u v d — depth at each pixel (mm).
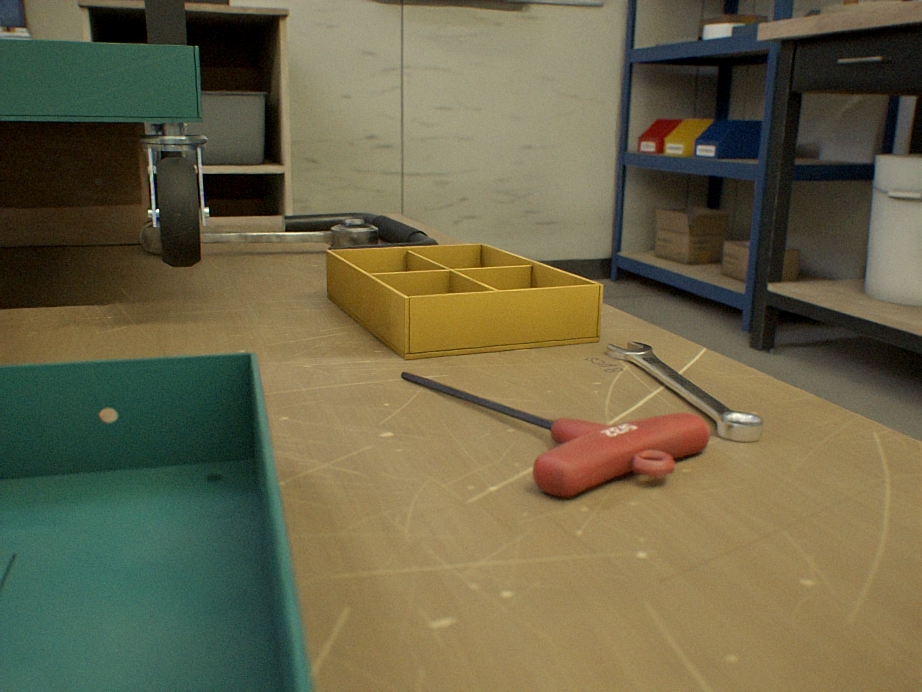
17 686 225
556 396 475
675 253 3302
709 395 461
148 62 576
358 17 3044
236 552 295
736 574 292
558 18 3266
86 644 243
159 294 723
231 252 945
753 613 269
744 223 3440
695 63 3422
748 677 238
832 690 233
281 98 2448
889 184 2184
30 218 948
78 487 344
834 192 2964
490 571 292
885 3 2113
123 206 969
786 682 236
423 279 638
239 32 2878
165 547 298
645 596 278
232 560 290
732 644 253
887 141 2699
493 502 344
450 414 444
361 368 522
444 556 301
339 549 305
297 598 181
